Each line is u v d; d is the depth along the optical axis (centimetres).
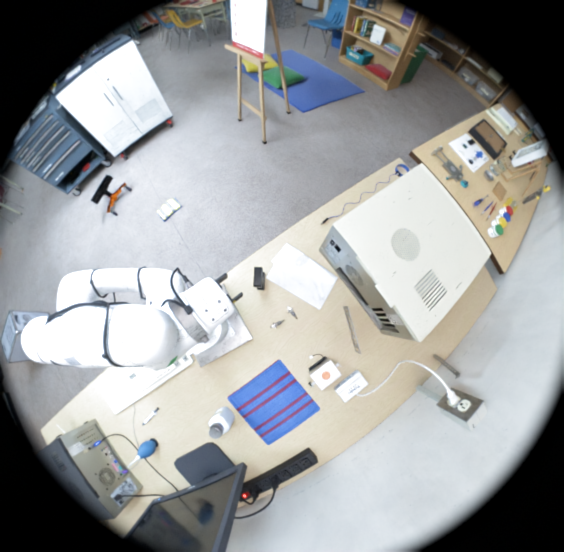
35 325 17.6
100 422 54.4
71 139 106.3
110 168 160.6
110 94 96.4
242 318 60.8
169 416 55.7
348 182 150.1
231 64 186.6
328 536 26.7
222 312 27.6
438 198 45.5
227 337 58.1
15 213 162.1
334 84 173.9
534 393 22.1
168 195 151.3
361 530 24.5
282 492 48.9
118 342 16.9
